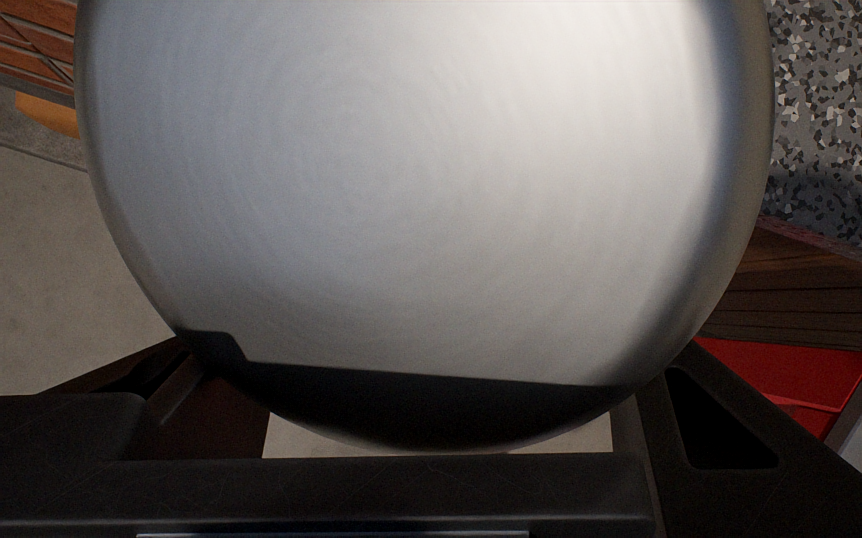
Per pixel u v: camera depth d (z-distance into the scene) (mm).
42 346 1144
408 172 85
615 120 76
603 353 85
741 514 92
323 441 1195
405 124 83
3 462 79
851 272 546
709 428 110
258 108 88
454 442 96
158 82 91
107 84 93
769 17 366
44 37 369
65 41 364
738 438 104
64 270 1153
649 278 80
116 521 72
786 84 366
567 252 82
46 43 380
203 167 93
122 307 1162
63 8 309
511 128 79
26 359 1141
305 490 73
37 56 418
